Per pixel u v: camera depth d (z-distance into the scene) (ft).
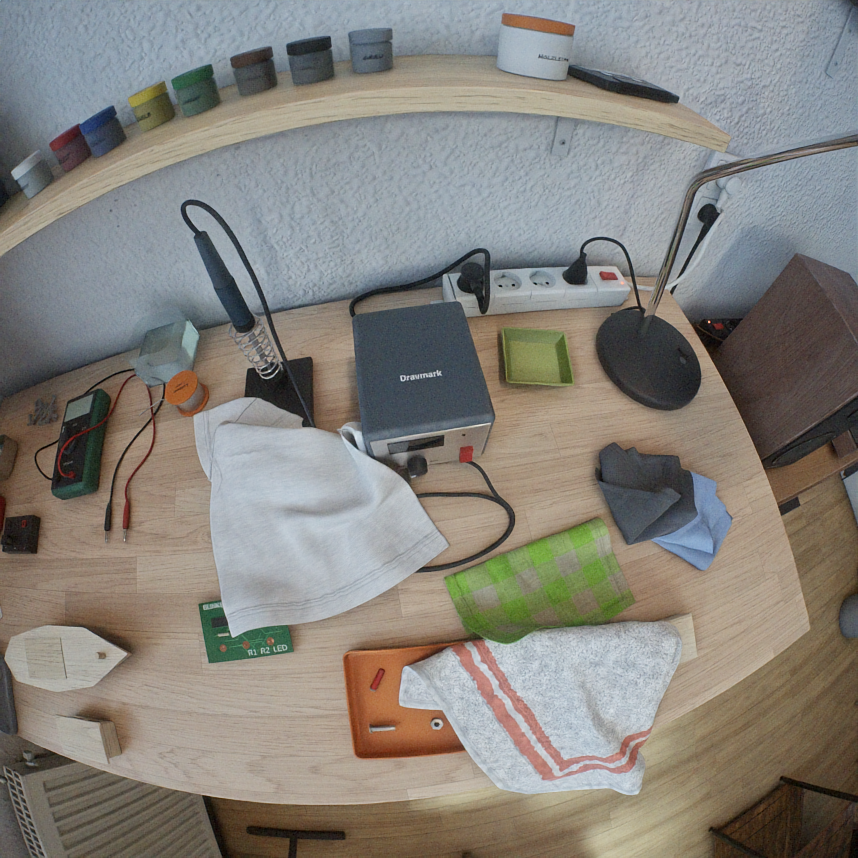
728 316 2.414
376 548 1.169
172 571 1.130
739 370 1.694
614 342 1.522
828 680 2.664
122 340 1.582
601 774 0.823
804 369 1.230
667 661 0.852
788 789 1.928
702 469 1.341
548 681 0.914
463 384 1.124
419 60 0.757
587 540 1.173
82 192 0.536
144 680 0.932
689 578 1.147
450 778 0.868
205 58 0.649
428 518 1.250
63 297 1.198
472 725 0.908
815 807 1.687
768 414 1.500
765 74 0.725
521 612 1.109
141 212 1.046
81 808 0.857
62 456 1.192
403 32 0.743
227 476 1.254
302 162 1.105
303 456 1.230
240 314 1.048
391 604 1.127
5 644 0.847
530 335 1.560
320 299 1.747
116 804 1.145
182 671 0.971
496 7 0.681
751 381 1.608
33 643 0.793
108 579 1.086
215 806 2.293
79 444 1.222
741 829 1.824
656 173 1.302
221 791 0.779
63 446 1.078
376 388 1.113
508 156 1.224
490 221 1.511
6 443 1.217
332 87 0.609
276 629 1.051
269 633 1.043
